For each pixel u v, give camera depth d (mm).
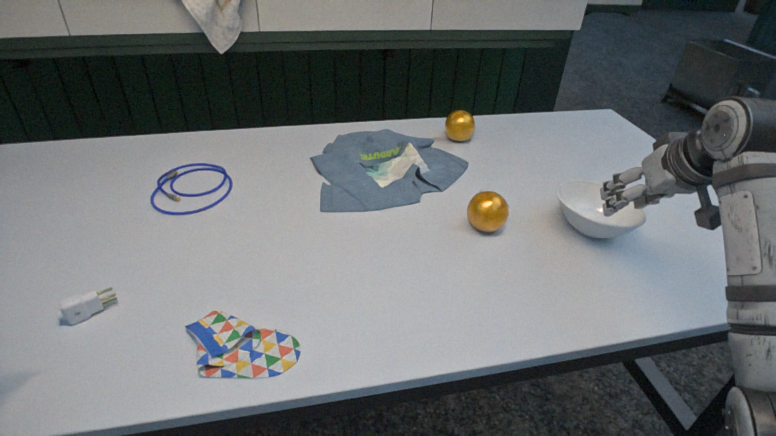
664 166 556
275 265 684
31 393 498
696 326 617
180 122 1367
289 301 627
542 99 1543
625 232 716
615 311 635
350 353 562
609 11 1447
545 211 828
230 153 954
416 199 833
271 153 961
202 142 989
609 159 1001
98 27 937
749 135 444
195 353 552
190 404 498
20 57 947
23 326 571
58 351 544
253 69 1315
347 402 555
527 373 606
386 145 932
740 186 452
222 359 540
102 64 1229
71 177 857
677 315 633
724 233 473
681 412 1041
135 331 574
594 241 762
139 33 959
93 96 1274
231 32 970
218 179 871
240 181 868
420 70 1410
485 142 1042
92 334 567
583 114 1200
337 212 800
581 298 653
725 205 470
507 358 565
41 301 606
